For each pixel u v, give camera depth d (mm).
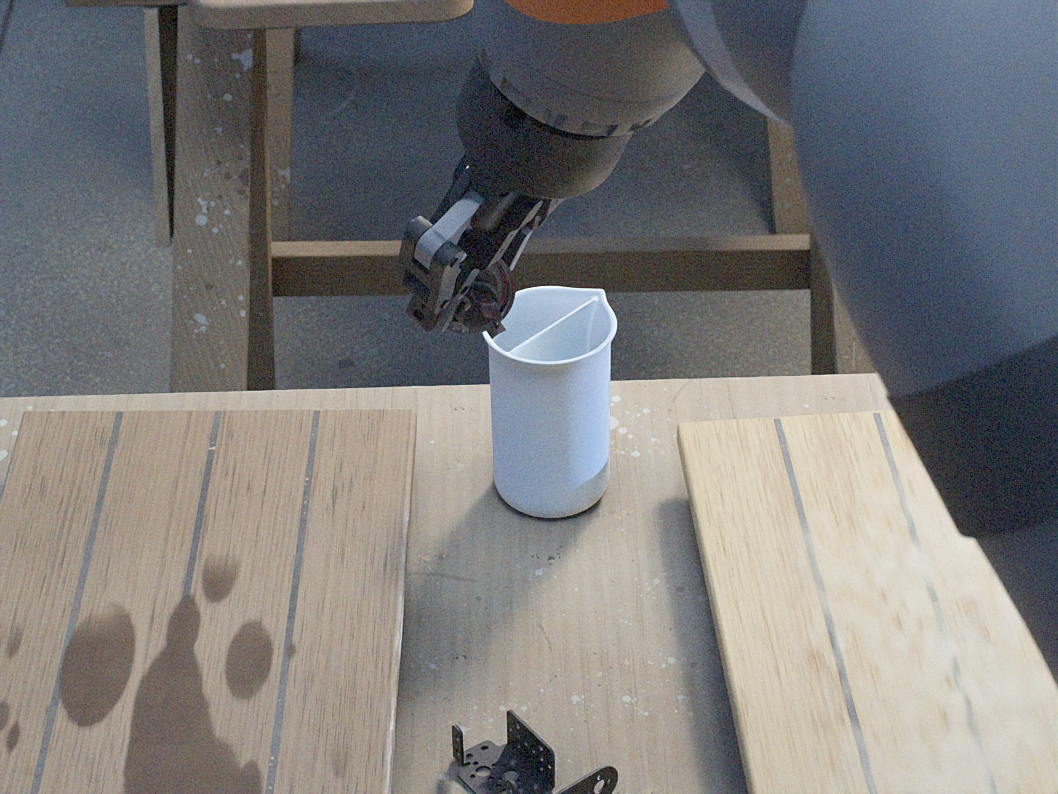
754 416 1699
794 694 1429
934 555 1521
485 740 1461
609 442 1619
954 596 1492
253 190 2588
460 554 1593
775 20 817
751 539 1538
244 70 2335
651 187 3329
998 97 621
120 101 3541
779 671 1445
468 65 3596
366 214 3294
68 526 1564
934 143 625
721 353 3031
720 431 1624
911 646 1458
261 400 1727
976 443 639
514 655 1518
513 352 1560
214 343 2402
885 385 675
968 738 1397
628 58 1069
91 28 3711
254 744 1409
